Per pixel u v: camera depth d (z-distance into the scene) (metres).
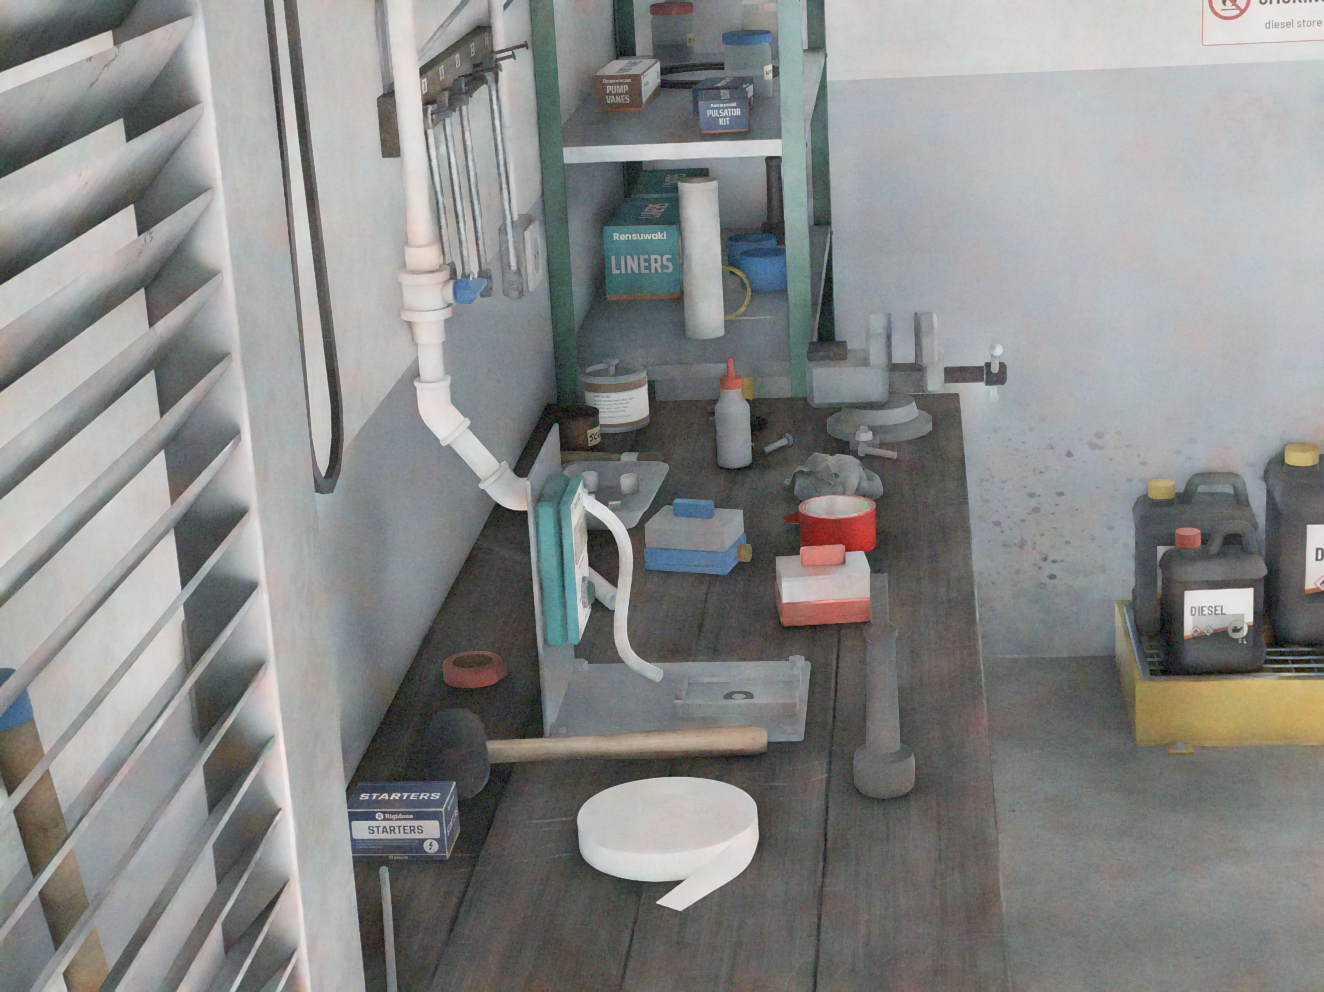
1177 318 4.687
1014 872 4.017
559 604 2.333
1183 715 4.451
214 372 1.009
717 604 2.730
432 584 2.744
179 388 1.043
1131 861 4.033
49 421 0.817
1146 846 4.084
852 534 2.857
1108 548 4.845
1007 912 3.884
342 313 2.341
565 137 3.670
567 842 2.160
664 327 3.902
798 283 3.609
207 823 1.069
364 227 2.444
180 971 0.983
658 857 2.069
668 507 2.897
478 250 2.809
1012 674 4.848
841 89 4.611
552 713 2.397
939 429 3.359
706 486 3.162
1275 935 3.767
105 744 1.639
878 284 4.722
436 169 2.574
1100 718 4.613
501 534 3.015
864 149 4.643
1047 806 4.253
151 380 1.753
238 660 1.080
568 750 2.289
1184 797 4.260
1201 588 4.413
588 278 4.118
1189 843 4.086
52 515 1.548
